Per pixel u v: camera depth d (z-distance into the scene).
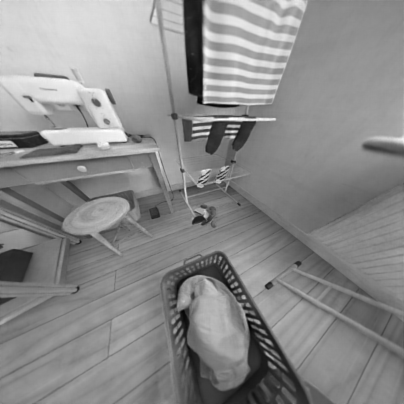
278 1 0.363
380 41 0.419
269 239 0.960
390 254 0.507
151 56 0.676
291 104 0.711
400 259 0.486
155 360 0.485
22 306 0.516
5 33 0.477
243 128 0.651
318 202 0.759
